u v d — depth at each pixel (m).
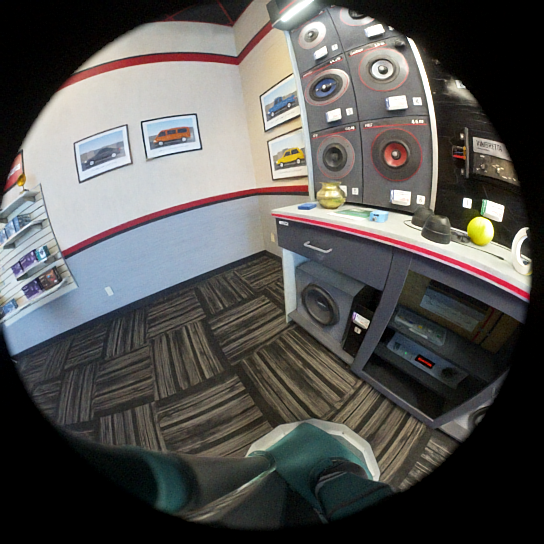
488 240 0.205
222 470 0.077
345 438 0.363
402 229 0.415
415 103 0.290
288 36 0.430
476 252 0.222
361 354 0.664
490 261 0.174
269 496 0.089
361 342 0.732
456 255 0.244
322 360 0.939
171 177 1.455
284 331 1.216
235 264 2.257
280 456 0.270
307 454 0.264
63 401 0.453
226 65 1.134
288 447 0.293
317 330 1.060
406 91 0.285
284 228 0.872
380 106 0.416
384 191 0.608
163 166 1.365
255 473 0.137
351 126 0.581
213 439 0.553
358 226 0.493
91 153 0.867
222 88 1.281
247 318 1.395
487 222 0.201
